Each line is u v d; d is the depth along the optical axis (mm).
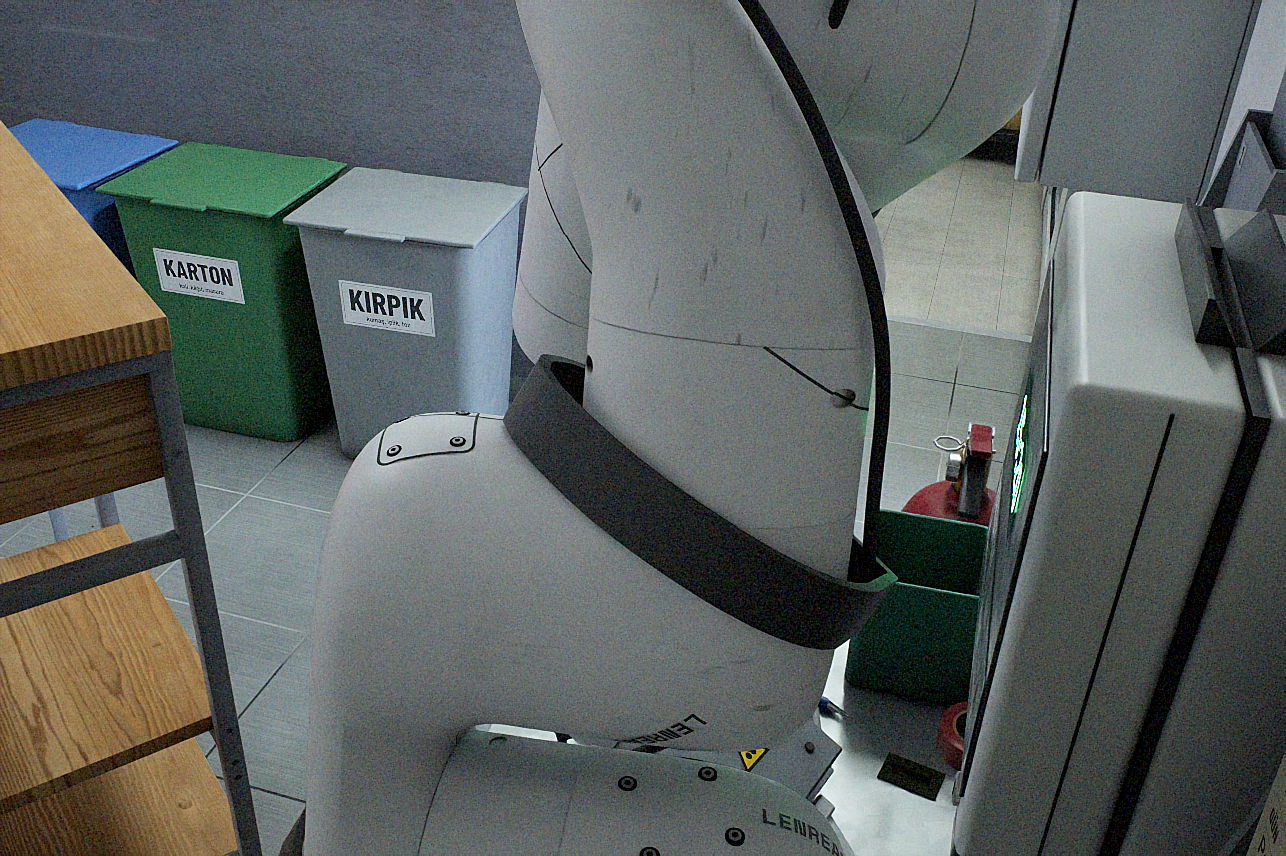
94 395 1124
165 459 1170
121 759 1325
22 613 1508
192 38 2728
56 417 1112
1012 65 372
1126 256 459
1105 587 400
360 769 355
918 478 2719
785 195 311
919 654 859
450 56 2566
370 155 2739
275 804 1867
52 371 1054
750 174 309
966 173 4516
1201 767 423
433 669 344
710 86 306
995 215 4151
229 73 2744
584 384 358
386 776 362
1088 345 393
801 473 329
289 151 2797
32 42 2860
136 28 2758
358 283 2439
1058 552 398
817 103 377
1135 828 445
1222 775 422
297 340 2655
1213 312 391
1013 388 3095
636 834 365
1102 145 800
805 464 329
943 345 3290
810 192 314
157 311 1099
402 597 338
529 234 523
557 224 501
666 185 314
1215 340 395
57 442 1123
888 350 334
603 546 333
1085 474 382
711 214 312
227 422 2765
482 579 335
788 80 308
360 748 353
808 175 313
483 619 336
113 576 1191
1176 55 761
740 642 333
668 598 330
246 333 2606
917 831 777
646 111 311
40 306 1099
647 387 327
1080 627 410
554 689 341
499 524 338
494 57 2538
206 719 1369
